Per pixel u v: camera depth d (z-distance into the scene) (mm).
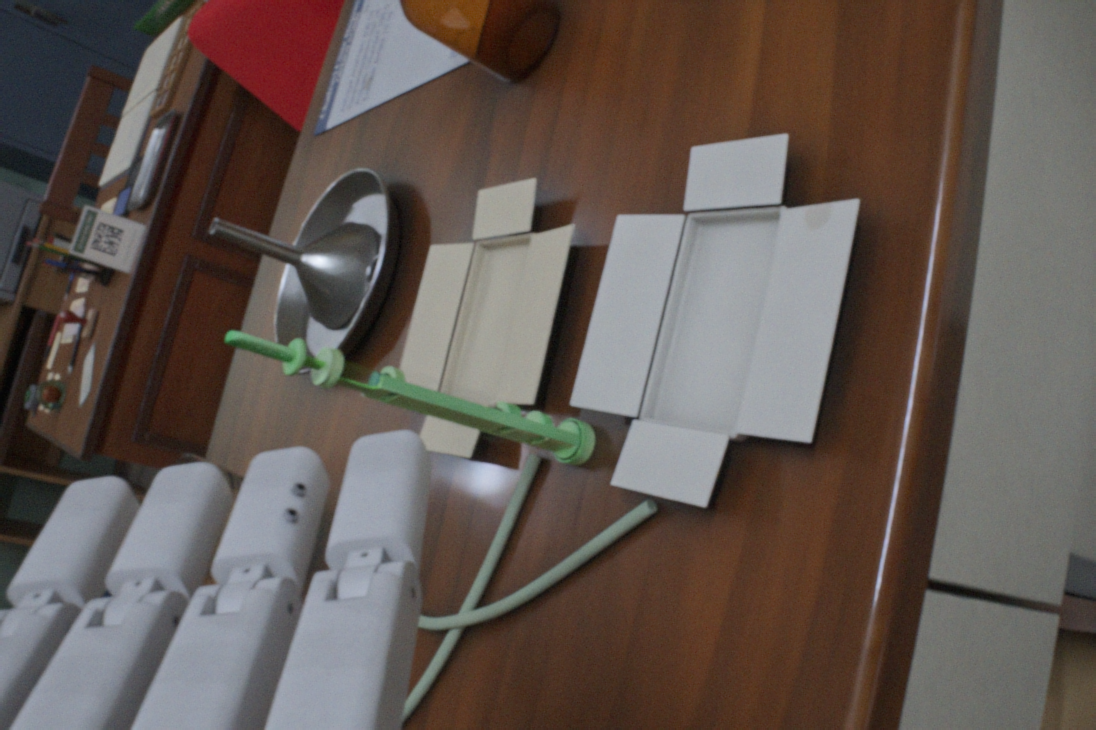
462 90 517
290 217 662
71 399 1780
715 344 317
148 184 1781
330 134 652
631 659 305
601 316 349
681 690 286
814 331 275
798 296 285
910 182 277
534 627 345
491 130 478
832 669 249
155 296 1718
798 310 284
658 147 373
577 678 321
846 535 259
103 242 1679
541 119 445
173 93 1859
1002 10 295
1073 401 395
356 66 650
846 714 242
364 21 668
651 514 316
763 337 293
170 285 1737
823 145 307
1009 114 344
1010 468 347
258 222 1856
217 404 1804
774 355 287
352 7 703
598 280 377
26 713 114
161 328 1727
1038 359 365
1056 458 382
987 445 332
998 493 340
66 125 3069
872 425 263
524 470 369
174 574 141
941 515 308
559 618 337
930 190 271
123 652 123
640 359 331
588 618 326
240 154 1825
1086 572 492
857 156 295
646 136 381
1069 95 391
